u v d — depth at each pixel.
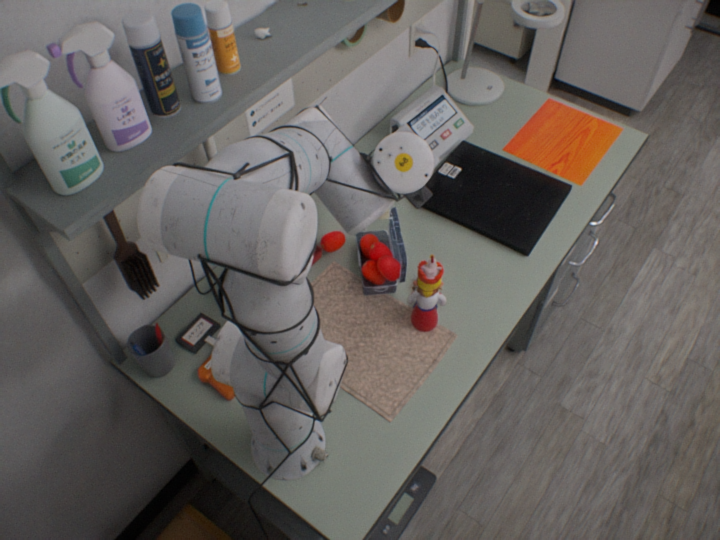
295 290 0.720
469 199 1.715
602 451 2.146
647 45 2.928
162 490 1.974
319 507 1.234
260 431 1.126
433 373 1.417
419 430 1.333
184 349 1.461
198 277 1.593
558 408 2.248
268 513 1.843
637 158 3.065
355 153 1.010
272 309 0.718
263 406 1.045
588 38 3.090
